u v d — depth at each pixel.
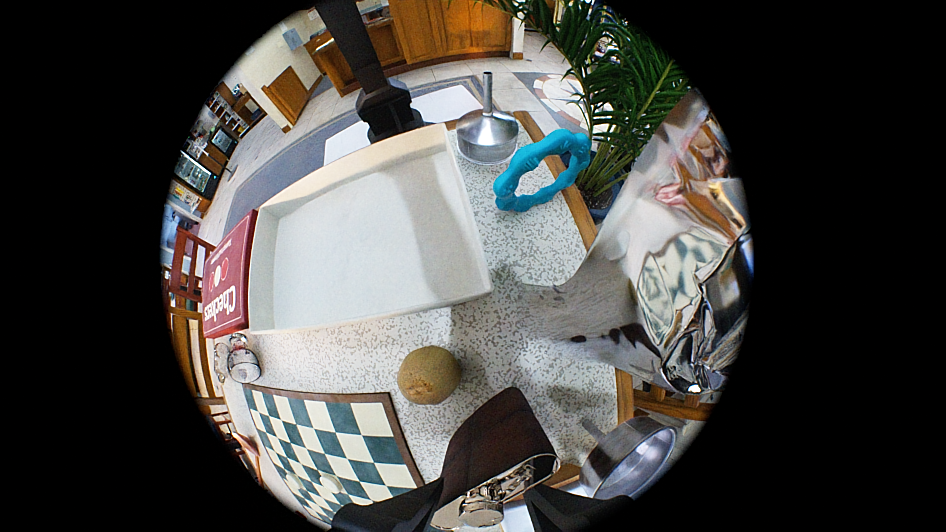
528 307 0.139
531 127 0.226
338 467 0.131
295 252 0.212
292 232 0.222
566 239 0.182
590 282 0.060
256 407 0.156
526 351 0.161
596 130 1.116
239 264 0.186
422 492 0.052
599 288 0.054
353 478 0.126
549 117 1.177
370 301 0.184
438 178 0.212
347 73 1.522
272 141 1.710
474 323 0.172
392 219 0.205
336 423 0.150
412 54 1.387
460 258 0.185
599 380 0.142
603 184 0.645
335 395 0.159
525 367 0.157
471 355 0.165
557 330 0.102
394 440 0.142
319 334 0.184
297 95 1.569
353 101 1.552
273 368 0.178
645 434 0.052
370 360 0.172
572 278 0.072
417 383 0.131
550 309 0.107
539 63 1.473
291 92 1.431
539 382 0.151
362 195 0.219
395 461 0.135
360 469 0.131
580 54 0.166
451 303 0.151
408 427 0.151
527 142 0.219
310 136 1.487
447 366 0.146
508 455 0.068
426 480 0.129
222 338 0.201
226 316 0.168
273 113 1.316
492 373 0.159
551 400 0.145
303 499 0.097
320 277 0.198
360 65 0.167
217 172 1.878
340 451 0.139
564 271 0.175
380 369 0.169
